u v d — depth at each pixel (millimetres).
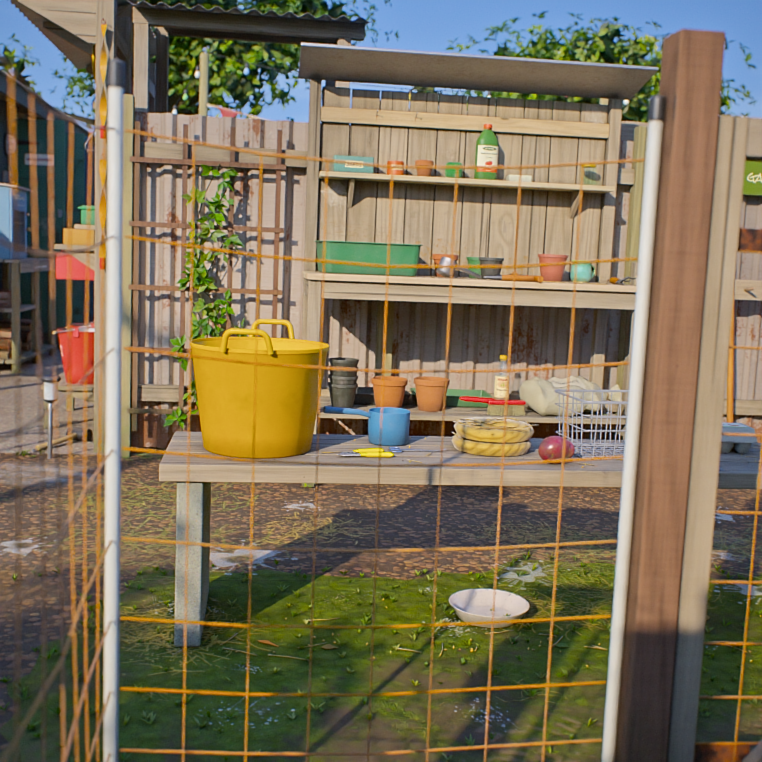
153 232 4297
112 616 1252
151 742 1836
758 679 2238
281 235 4341
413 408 4100
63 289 8376
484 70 4084
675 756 1359
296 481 2239
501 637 2423
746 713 2062
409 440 2611
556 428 4636
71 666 2151
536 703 2067
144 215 4272
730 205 1267
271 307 4401
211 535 3187
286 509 3551
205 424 2337
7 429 4844
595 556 3135
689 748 1360
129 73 4672
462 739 1897
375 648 2322
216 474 2214
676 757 1360
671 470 1290
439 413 3995
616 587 1337
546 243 4390
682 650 1340
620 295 3953
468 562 3016
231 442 2293
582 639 2433
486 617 2451
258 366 2238
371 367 4491
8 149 8026
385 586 2763
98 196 4251
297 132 4317
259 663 2209
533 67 4051
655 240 1280
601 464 2400
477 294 3881
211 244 4334
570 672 2232
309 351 2286
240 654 2254
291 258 1231
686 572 1326
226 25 4270
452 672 2205
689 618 1335
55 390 885
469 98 4266
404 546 3155
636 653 1318
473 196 4324
